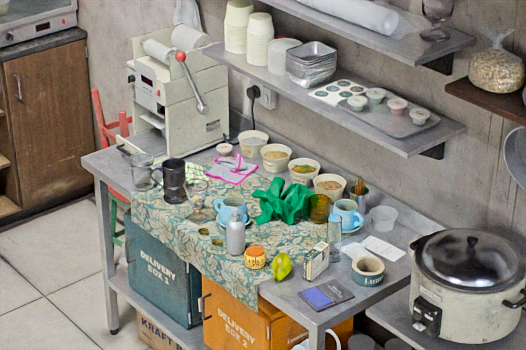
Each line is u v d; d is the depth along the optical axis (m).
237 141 4.152
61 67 4.969
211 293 3.756
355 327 4.069
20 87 4.817
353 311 3.244
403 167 3.549
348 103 3.385
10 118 4.904
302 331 3.643
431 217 3.521
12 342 4.412
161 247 3.932
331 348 3.789
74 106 5.107
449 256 2.993
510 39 3.011
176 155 3.994
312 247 3.506
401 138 3.174
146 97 3.940
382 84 3.495
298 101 3.436
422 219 3.539
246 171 3.938
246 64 3.661
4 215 5.112
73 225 5.193
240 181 3.877
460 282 2.930
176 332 3.997
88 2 4.883
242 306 3.595
